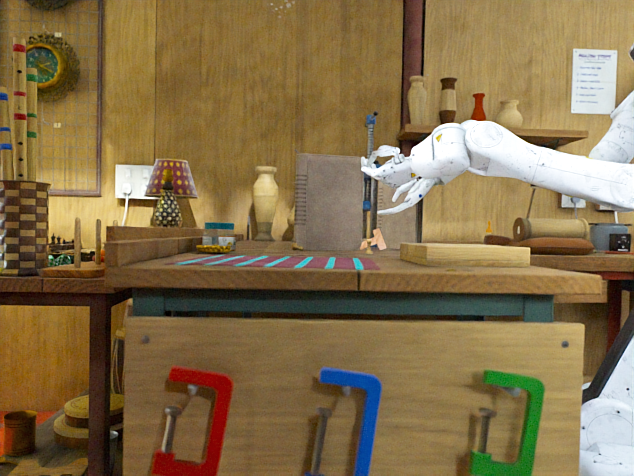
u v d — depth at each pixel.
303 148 2.541
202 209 2.527
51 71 2.391
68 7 2.470
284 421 0.669
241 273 0.678
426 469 0.679
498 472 0.634
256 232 2.542
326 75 2.536
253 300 0.717
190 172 2.318
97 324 1.063
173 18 2.494
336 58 2.536
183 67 2.503
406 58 2.547
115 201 2.506
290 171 2.542
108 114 2.493
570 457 0.688
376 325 0.671
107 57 2.485
